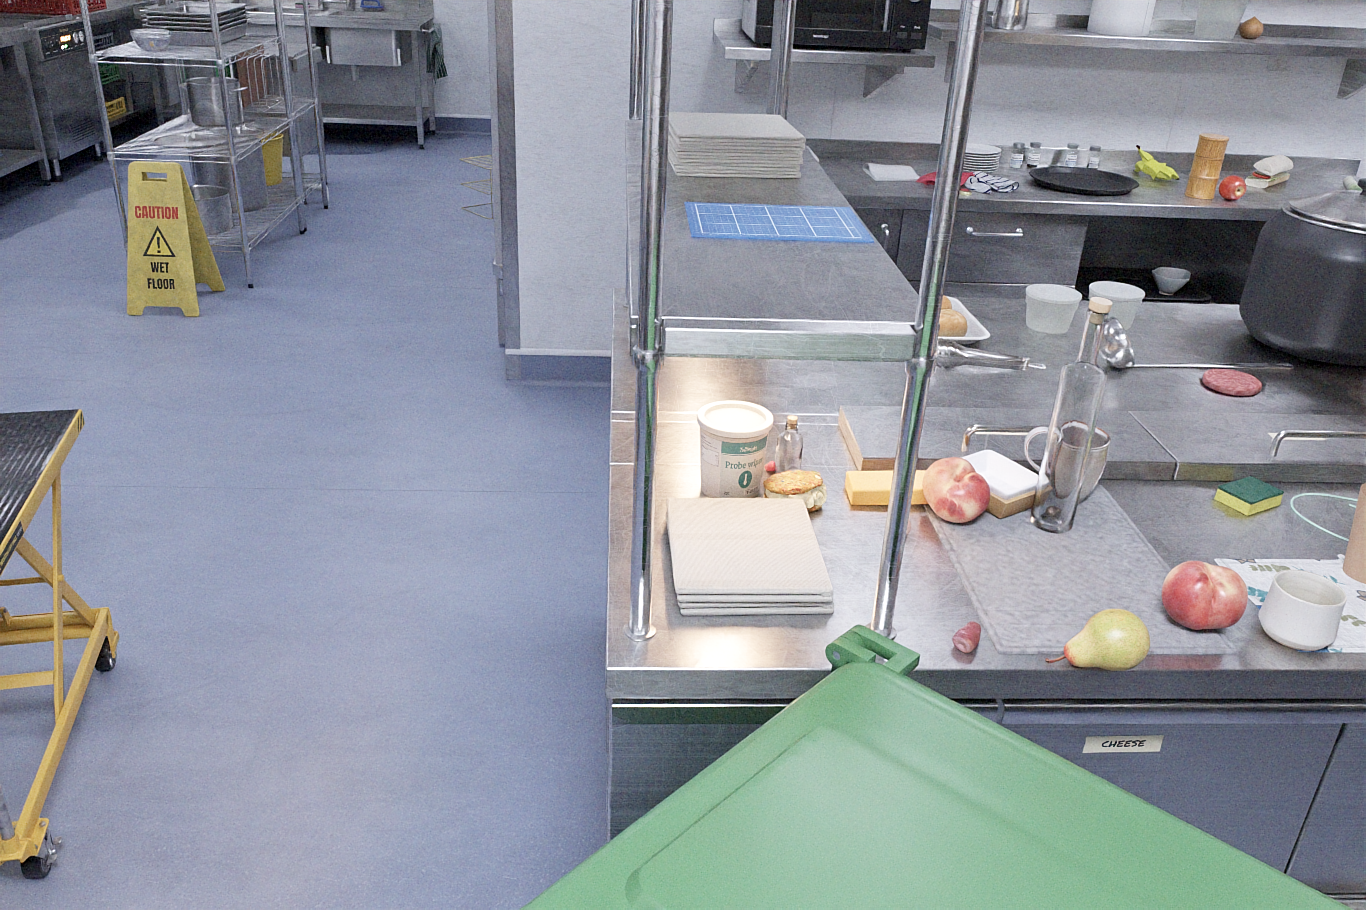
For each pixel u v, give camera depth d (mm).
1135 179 3784
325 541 3147
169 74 8227
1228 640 1342
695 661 1263
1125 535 1562
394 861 2124
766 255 1368
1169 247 4106
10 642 2503
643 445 1185
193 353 4346
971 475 1532
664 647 1284
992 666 1281
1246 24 3630
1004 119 3881
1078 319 2417
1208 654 1321
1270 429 1845
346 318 4777
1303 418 1893
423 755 2387
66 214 6024
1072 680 1290
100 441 3636
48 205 6169
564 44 3688
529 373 4206
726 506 1510
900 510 1240
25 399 3898
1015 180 3679
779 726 1018
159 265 4653
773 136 1731
